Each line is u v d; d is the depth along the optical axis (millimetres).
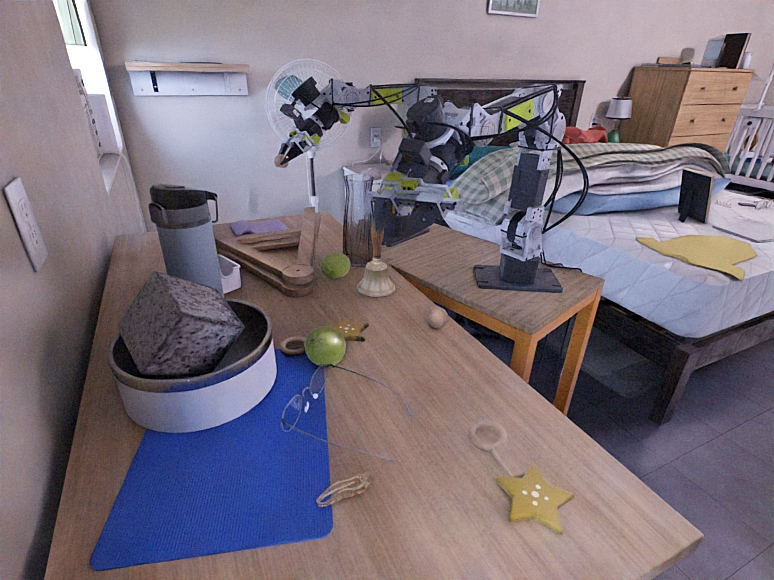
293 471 497
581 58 3159
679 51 3552
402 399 613
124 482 480
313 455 518
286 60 2329
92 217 1028
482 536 436
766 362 1961
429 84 2738
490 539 433
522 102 821
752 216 2003
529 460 522
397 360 694
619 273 1660
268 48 2268
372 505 464
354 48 2453
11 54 673
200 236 660
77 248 832
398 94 1200
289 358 688
